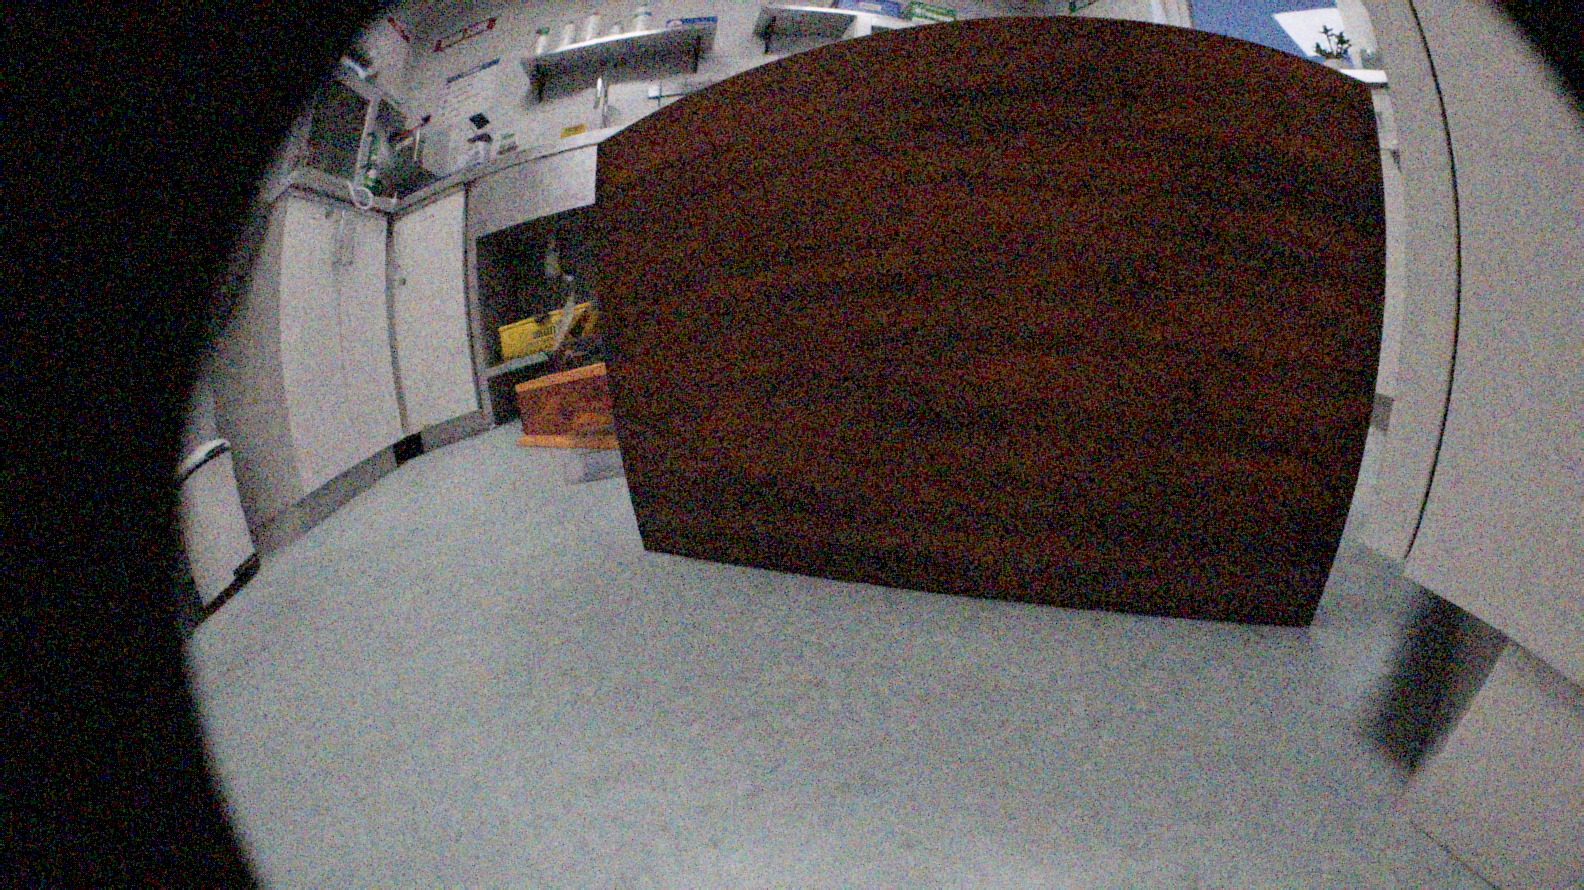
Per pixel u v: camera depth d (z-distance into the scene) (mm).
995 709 177
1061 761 153
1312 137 110
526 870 91
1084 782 144
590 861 103
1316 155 113
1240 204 137
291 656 116
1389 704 148
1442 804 84
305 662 121
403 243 604
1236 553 201
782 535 260
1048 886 111
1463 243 55
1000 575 237
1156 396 182
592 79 986
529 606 230
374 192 501
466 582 251
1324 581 193
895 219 174
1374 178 107
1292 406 166
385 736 112
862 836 128
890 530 241
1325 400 160
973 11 1537
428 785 102
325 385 413
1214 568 207
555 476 487
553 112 975
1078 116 137
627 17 877
